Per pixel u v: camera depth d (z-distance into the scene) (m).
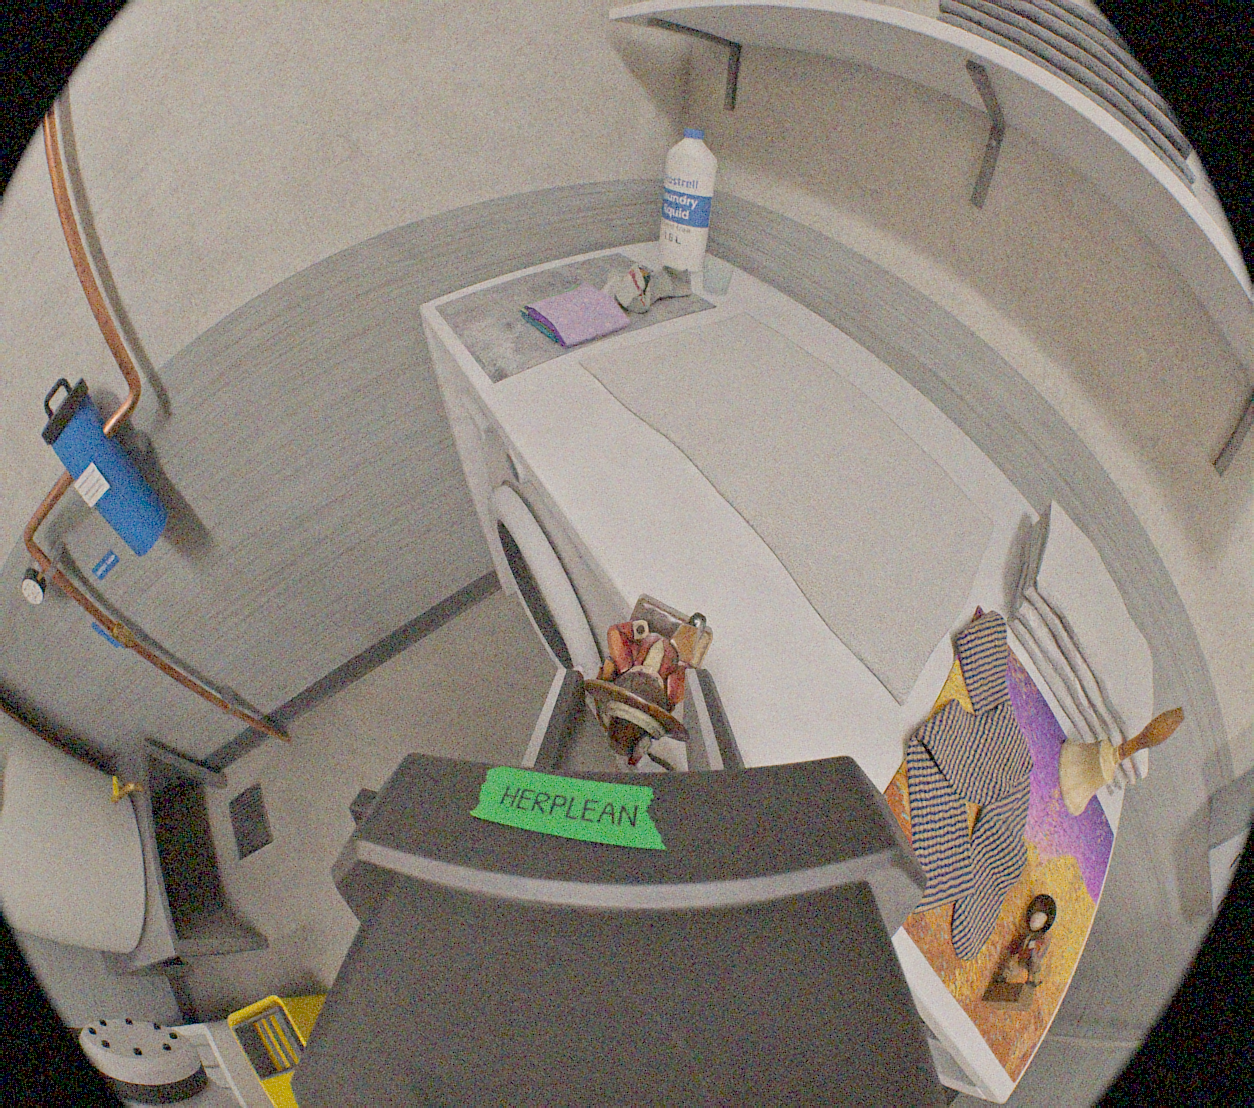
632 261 0.717
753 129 0.531
